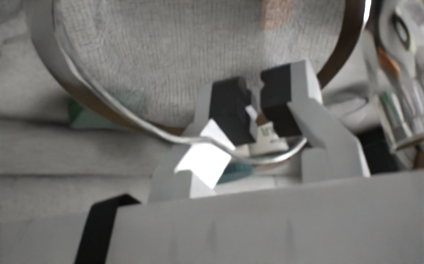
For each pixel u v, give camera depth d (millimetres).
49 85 483
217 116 119
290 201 83
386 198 74
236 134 126
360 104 788
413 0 484
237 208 88
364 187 78
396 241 70
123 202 114
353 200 77
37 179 566
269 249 79
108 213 103
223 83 126
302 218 80
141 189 695
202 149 119
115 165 646
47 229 112
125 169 657
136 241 95
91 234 101
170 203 98
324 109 102
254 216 85
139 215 100
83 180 619
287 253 77
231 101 120
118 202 105
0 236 119
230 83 124
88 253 97
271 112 115
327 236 75
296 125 119
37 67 439
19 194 540
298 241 77
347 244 73
